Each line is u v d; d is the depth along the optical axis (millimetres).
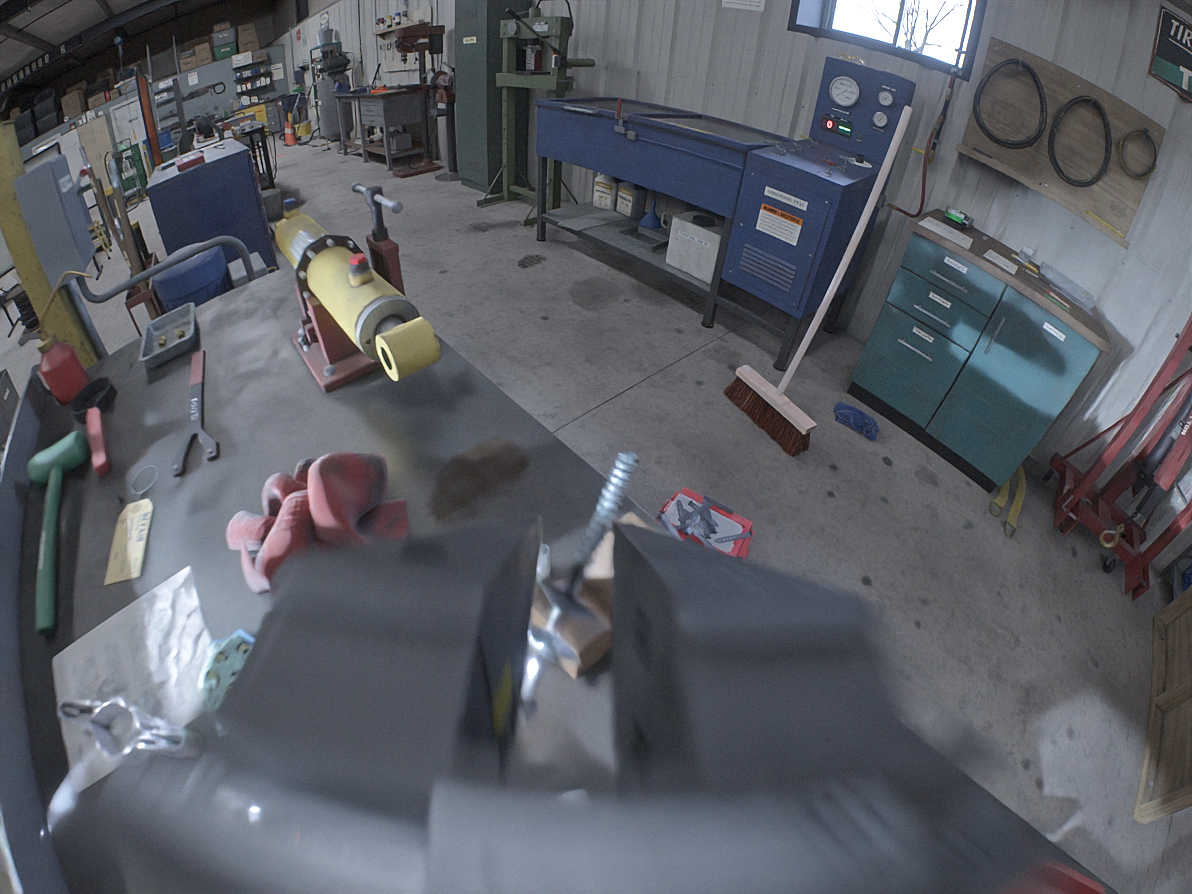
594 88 2897
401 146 4445
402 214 3418
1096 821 668
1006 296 1305
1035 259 1522
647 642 67
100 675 279
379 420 562
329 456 428
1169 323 1057
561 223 2799
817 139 1938
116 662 295
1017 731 983
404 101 4107
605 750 328
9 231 405
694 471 1700
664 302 2550
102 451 453
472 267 2726
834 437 1885
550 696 357
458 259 2803
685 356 2203
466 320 2298
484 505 487
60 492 414
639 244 2588
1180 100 552
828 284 1982
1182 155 677
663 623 57
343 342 605
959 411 1657
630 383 2024
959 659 1189
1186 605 994
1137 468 1222
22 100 3142
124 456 477
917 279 1563
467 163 3760
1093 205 1160
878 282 2246
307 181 4409
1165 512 1298
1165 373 950
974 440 1648
